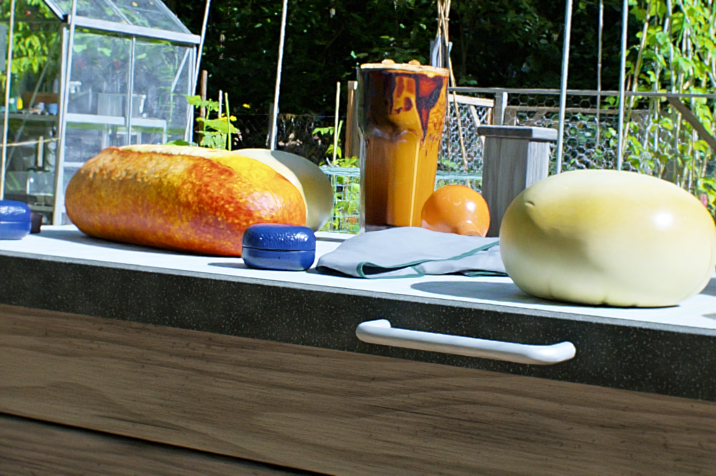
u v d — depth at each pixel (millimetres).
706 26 7237
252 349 939
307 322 873
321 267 975
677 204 841
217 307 908
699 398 748
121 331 996
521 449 840
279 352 928
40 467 1038
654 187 848
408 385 879
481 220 1206
